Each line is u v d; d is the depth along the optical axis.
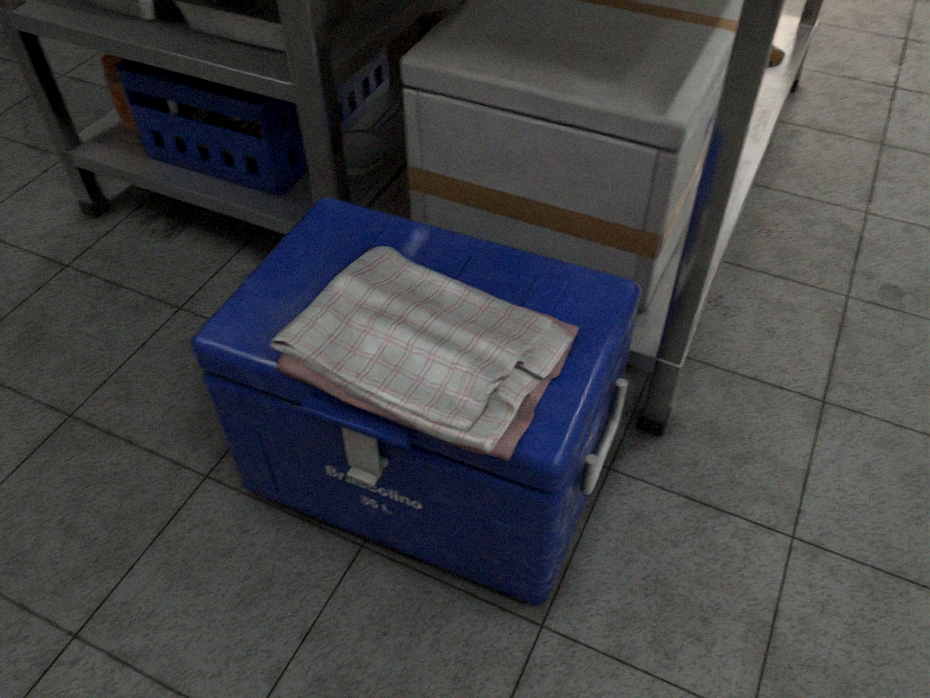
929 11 2.475
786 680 1.106
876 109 2.096
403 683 1.106
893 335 1.546
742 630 1.154
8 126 2.068
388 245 1.167
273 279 1.119
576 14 1.293
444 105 1.225
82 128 2.059
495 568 1.120
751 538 1.254
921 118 2.065
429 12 1.885
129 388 1.469
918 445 1.371
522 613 1.173
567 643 1.143
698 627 1.157
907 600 1.183
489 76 1.163
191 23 1.391
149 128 1.602
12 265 1.701
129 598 1.193
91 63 2.288
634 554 1.236
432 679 1.110
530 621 1.165
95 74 2.246
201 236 1.762
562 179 1.222
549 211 1.274
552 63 1.186
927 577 1.207
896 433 1.389
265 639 1.150
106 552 1.244
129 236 1.764
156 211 1.823
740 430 1.395
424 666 1.122
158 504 1.302
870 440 1.379
